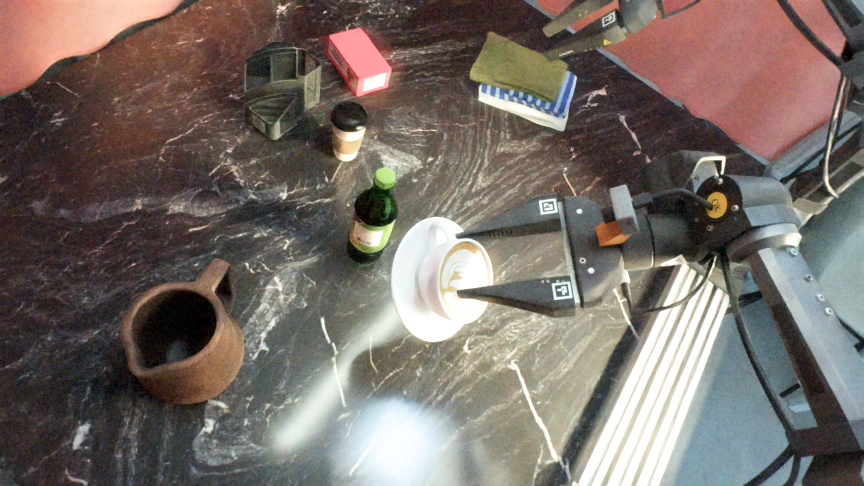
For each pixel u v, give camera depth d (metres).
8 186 0.765
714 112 1.219
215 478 0.651
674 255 0.512
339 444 0.704
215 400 0.694
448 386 0.779
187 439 0.664
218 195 0.839
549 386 0.818
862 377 0.368
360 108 0.860
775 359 2.073
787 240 0.417
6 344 0.667
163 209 0.805
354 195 0.901
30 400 0.644
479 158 1.010
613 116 1.165
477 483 0.723
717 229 0.449
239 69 0.974
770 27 1.030
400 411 0.745
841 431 0.345
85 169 0.806
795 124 1.128
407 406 0.750
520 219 0.572
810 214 0.805
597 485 0.731
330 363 0.753
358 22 1.113
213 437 0.672
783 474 1.839
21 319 0.685
